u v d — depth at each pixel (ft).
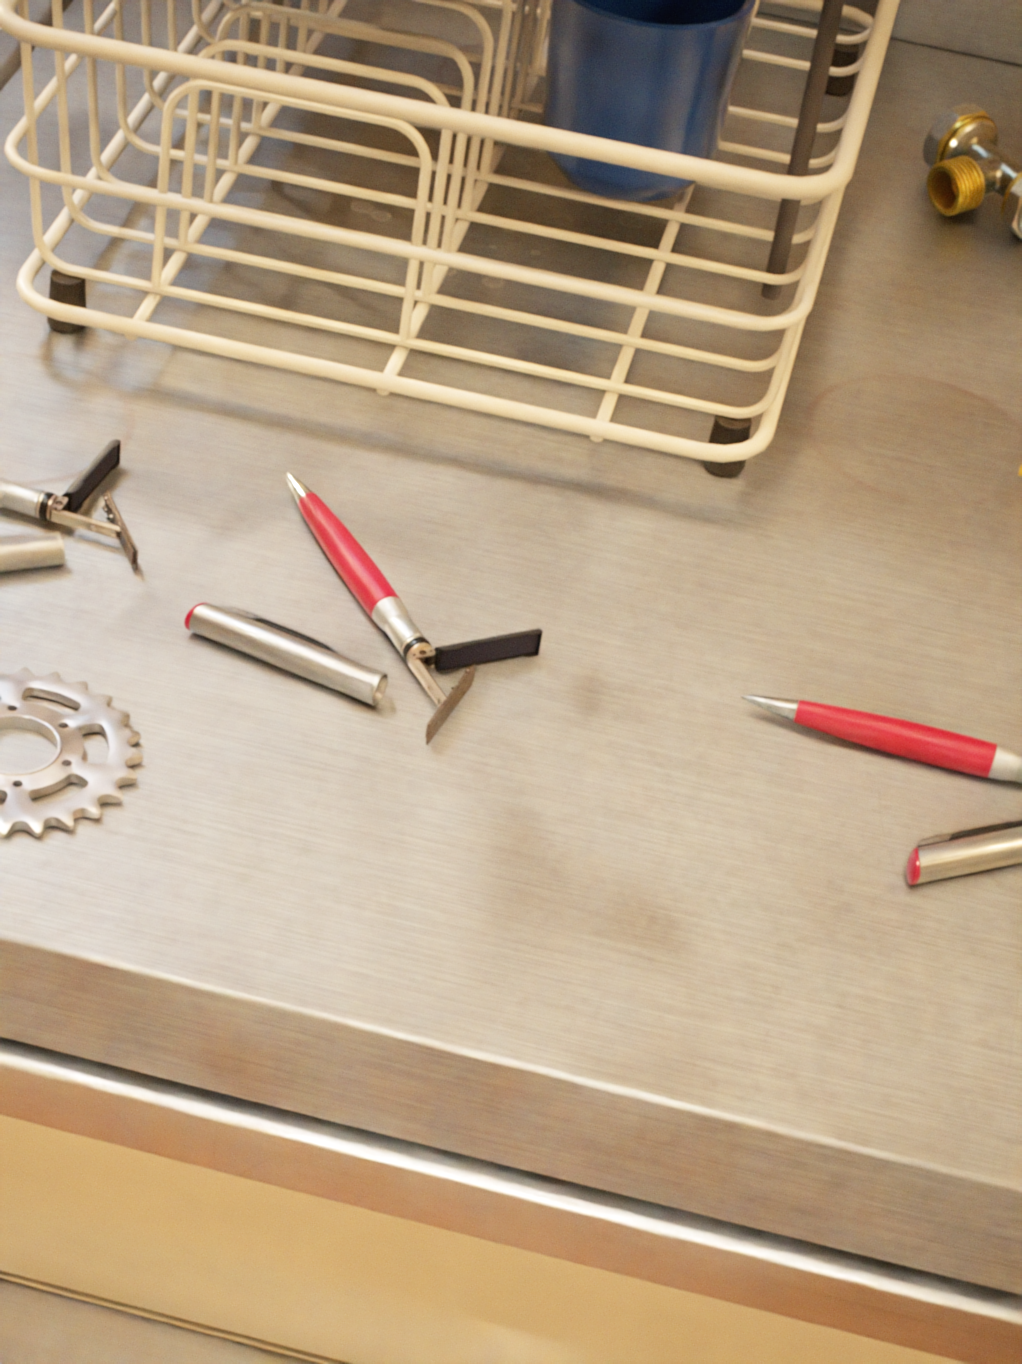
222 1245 2.756
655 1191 2.392
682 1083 2.332
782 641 2.789
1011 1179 2.285
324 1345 2.824
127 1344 2.842
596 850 2.536
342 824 2.532
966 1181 2.287
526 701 2.684
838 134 3.589
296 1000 2.364
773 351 3.187
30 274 3.023
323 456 2.955
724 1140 2.328
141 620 2.724
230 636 2.682
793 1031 2.388
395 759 2.604
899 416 3.111
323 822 2.531
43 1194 2.776
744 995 2.415
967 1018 2.418
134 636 2.705
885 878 2.542
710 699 2.711
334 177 3.392
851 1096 2.338
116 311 3.128
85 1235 2.803
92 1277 2.848
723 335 3.203
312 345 3.112
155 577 2.776
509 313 3.054
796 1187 2.344
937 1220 2.327
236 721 2.624
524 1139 2.391
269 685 2.668
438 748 2.621
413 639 2.687
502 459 2.980
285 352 2.949
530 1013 2.377
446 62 3.640
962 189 3.392
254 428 2.982
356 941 2.422
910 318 3.268
